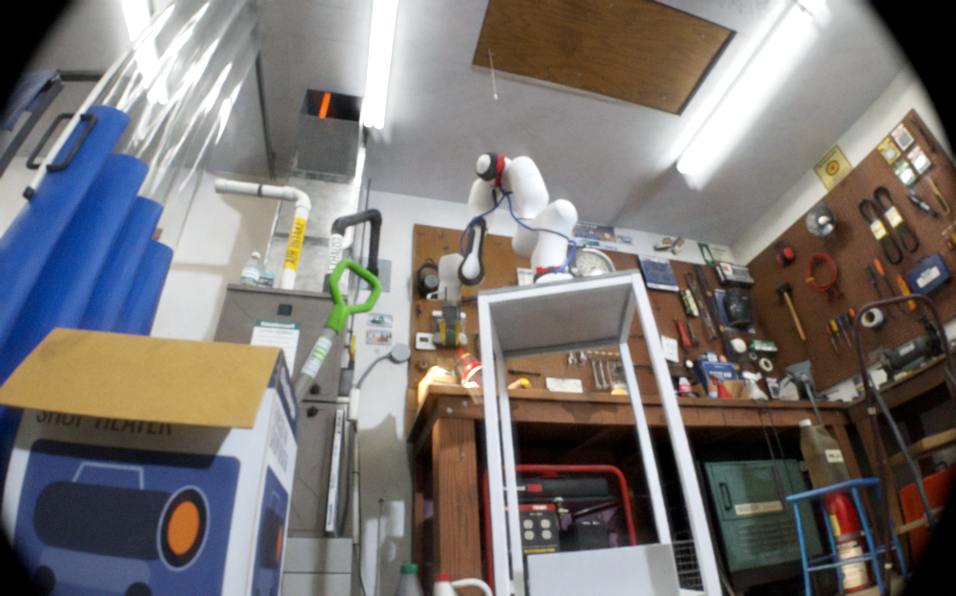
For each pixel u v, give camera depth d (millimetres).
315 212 2297
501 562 851
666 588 823
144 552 545
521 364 2691
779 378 3160
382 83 2354
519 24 2205
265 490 670
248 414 600
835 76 2396
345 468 2169
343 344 1692
